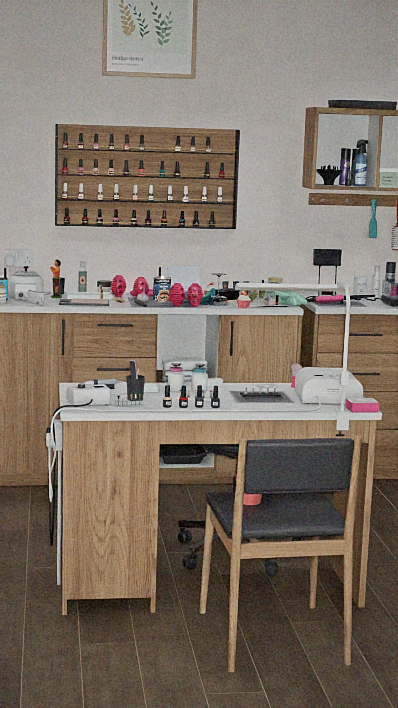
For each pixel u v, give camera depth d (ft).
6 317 17.398
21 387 17.654
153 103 18.563
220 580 14.644
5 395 17.648
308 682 12.020
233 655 12.166
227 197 19.023
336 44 18.745
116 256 19.005
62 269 18.934
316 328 18.248
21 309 17.337
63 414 12.892
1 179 18.502
